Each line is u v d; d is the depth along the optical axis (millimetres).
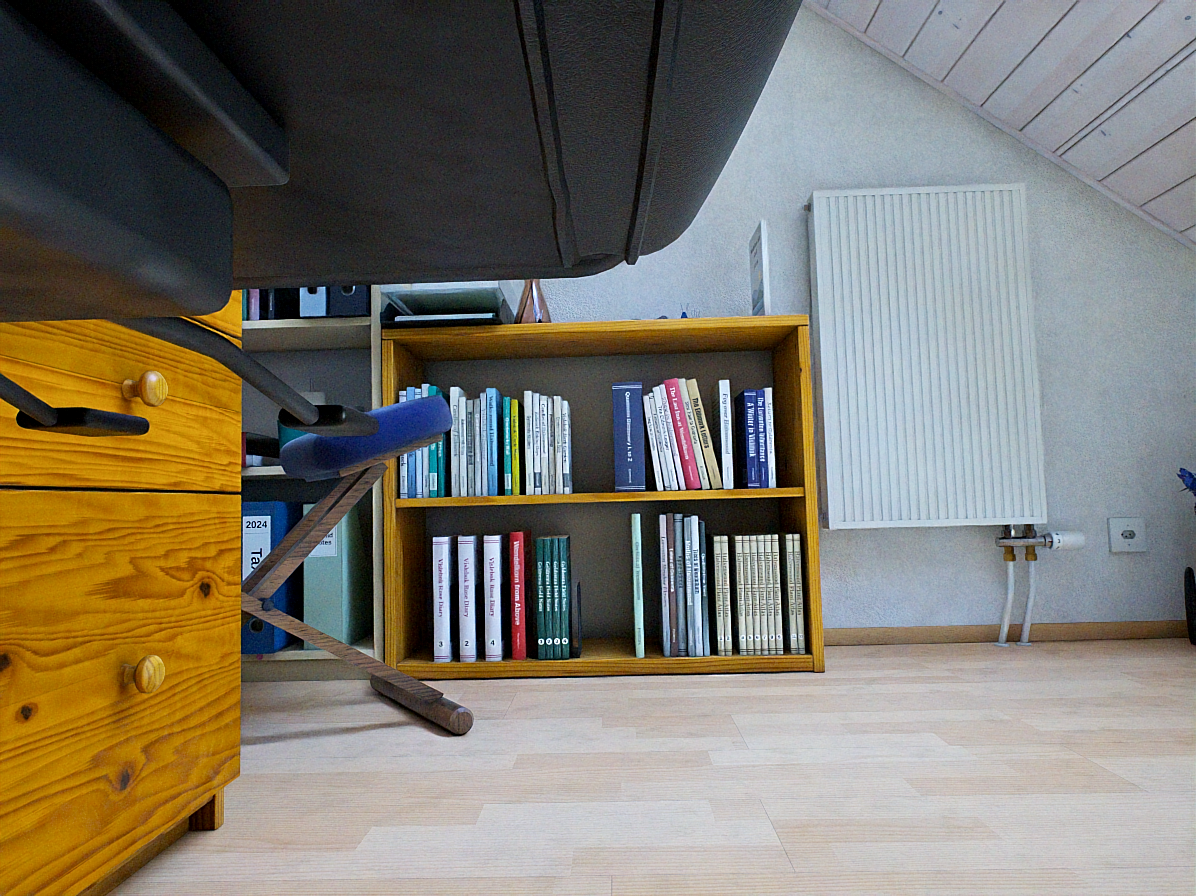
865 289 1926
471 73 205
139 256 168
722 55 206
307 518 1400
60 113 142
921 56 1991
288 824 933
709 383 1988
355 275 438
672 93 221
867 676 1614
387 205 293
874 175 2039
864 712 1346
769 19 199
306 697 1567
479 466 1726
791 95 2060
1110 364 1988
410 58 198
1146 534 1957
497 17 182
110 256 161
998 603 1955
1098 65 1699
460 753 1184
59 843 635
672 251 2040
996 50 1830
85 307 193
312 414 383
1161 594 1946
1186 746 1124
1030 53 1782
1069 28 1662
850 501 1893
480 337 1741
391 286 1840
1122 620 1944
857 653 1852
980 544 1967
